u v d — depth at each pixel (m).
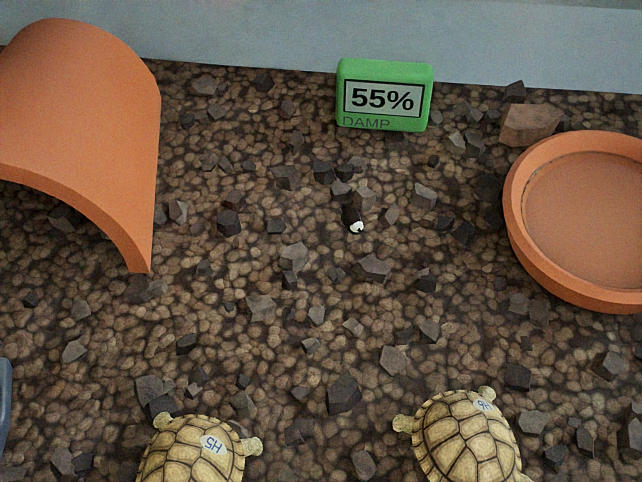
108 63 0.379
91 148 0.342
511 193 0.362
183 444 0.289
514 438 0.310
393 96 0.388
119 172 0.349
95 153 0.342
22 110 0.338
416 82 0.382
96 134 0.348
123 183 0.349
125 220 0.341
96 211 0.331
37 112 0.339
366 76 0.382
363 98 0.391
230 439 0.302
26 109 0.339
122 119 0.367
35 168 0.318
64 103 0.348
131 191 0.353
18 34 0.391
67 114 0.345
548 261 0.342
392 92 0.386
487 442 0.291
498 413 0.305
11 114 0.335
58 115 0.342
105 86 0.369
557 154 0.382
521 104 0.408
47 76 0.356
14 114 0.335
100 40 0.385
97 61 0.375
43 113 0.339
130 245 0.346
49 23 0.386
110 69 0.378
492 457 0.290
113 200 0.338
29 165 0.318
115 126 0.361
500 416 0.305
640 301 0.333
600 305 0.339
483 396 0.319
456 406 0.300
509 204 0.359
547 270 0.341
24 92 0.346
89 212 0.332
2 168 0.317
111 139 0.354
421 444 0.305
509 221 0.355
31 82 0.352
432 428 0.300
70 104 0.349
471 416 0.296
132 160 0.362
